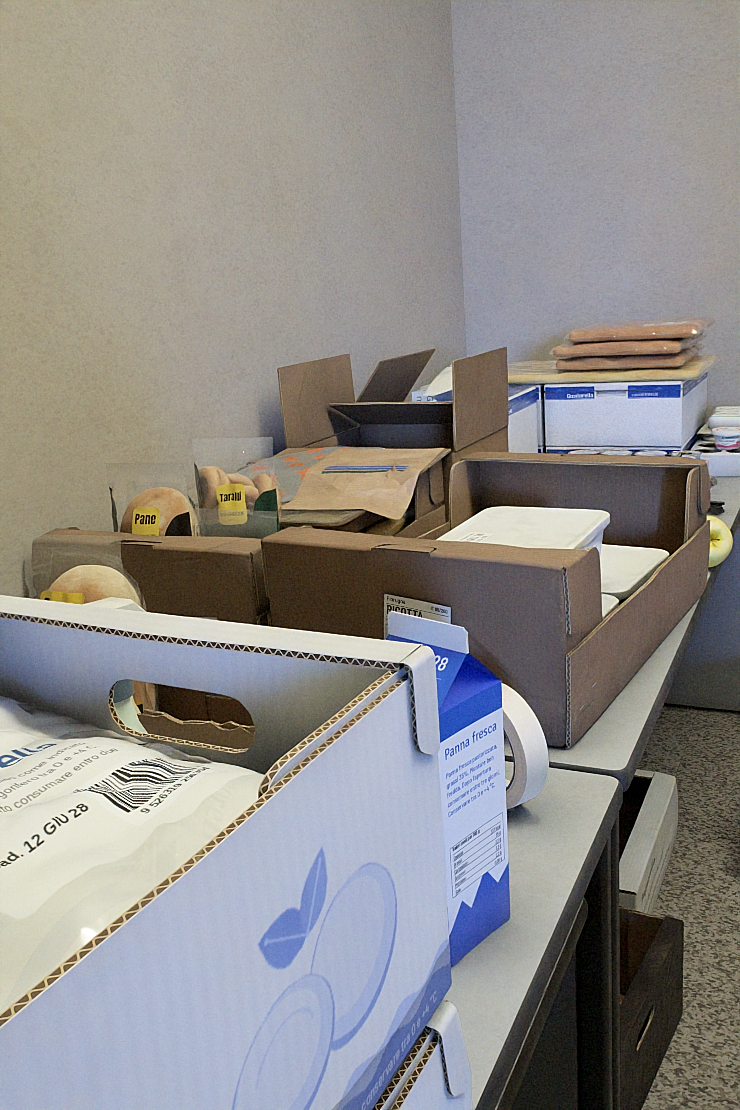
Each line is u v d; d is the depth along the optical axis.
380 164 2.210
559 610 0.924
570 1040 0.983
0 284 1.241
